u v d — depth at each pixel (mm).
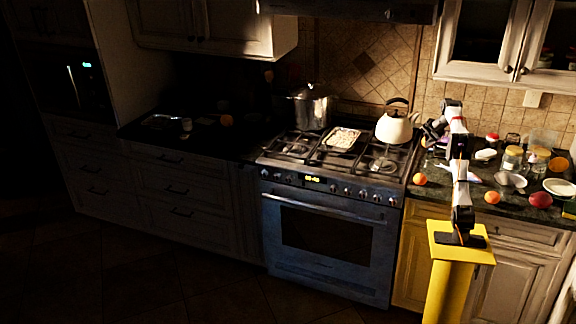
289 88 2643
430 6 1641
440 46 1856
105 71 2343
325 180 2065
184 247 2928
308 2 1817
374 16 1740
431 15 1655
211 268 2749
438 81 2270
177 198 2611
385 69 2349
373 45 2309
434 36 2167
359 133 2228
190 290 2594
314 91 2300
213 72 2748
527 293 1986
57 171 3820
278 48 2229
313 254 2341
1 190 3376
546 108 2130
